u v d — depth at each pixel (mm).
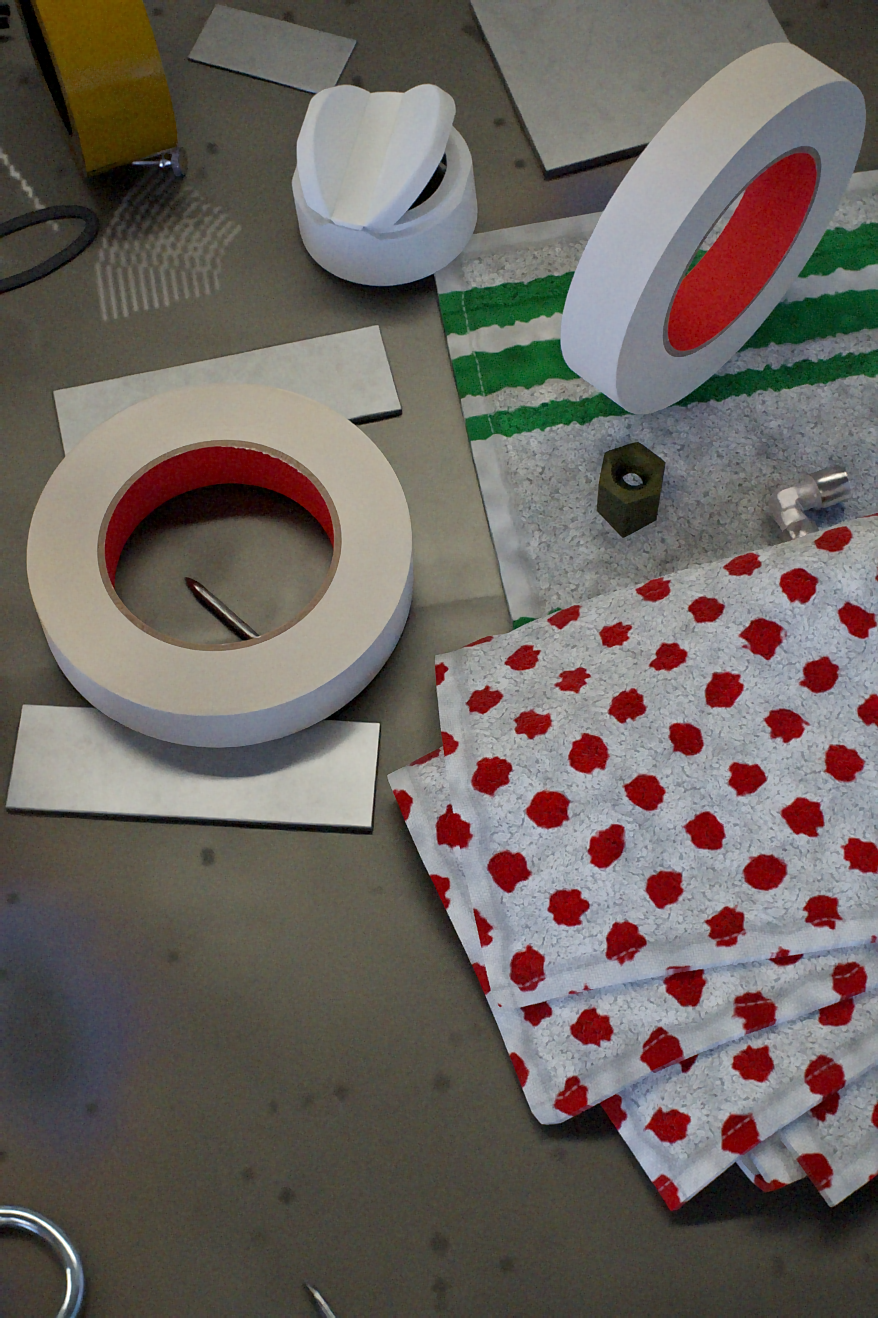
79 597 750
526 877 700
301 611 745
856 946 688
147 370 823
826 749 709
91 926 726
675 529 783
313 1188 686
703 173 697
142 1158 691
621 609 747
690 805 702
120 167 866
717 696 718
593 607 751
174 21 899
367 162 821
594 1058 685
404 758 751
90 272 844
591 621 747
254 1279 674
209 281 841
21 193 861
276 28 894
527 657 743
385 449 806
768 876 694
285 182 861
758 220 791
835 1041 678
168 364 824
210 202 857
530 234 842
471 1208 682
